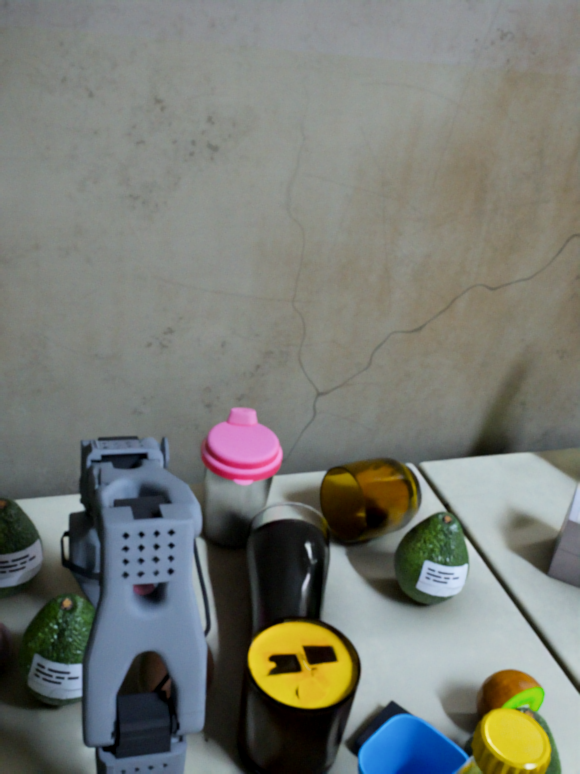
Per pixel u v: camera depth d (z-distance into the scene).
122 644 0.463
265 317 0.928
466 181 0.919
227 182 0.832
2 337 0.841
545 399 1.137
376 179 0.883
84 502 0.619
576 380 1.137
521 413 1.136
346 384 1.014
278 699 0.577
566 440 1.194
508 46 0.853
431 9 0.807
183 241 0.850
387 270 0.947
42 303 0.836
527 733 0.393
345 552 0.844
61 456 0.937
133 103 0.764
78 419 0.919
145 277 0.857
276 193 0.855
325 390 1.008
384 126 0.855
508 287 1.016
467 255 0.971
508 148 0.915
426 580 0.756
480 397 1.096
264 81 0.792
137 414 0.940
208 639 0.723
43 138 0.755
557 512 0.951
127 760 0.485
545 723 0.582
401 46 0.817
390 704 0.675
